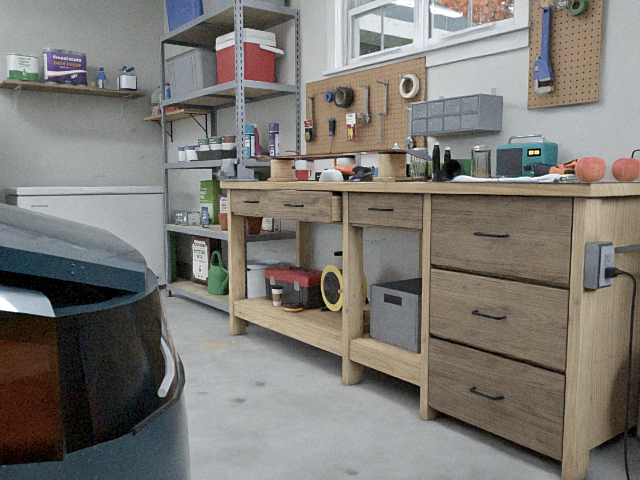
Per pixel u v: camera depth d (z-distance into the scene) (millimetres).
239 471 1827
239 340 3310
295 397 2444
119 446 530
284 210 2757
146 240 4735
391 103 3049
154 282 652
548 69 2286
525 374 1843
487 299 1940
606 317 1852
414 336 2356
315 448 1981
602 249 1630
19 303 477
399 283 2655
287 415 2258
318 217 2545
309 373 2745
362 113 3235
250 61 3628
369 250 3300
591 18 2179
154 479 569
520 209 1817
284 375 2718
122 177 5258
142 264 647
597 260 1636
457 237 2024
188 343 3254
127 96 5085
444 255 2077
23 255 534
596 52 2172
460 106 2524
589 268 1657
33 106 4773
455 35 2787
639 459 1896
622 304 1910
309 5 3591
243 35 3594
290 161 2973
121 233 4607
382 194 2312
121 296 597
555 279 1738
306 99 3644
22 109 4727
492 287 1921
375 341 2531
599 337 1836
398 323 2430
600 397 1873
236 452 1954
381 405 2355
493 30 2497
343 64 3436
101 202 4494
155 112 5230
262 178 4169
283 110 3897
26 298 487
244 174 3227
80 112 4996
